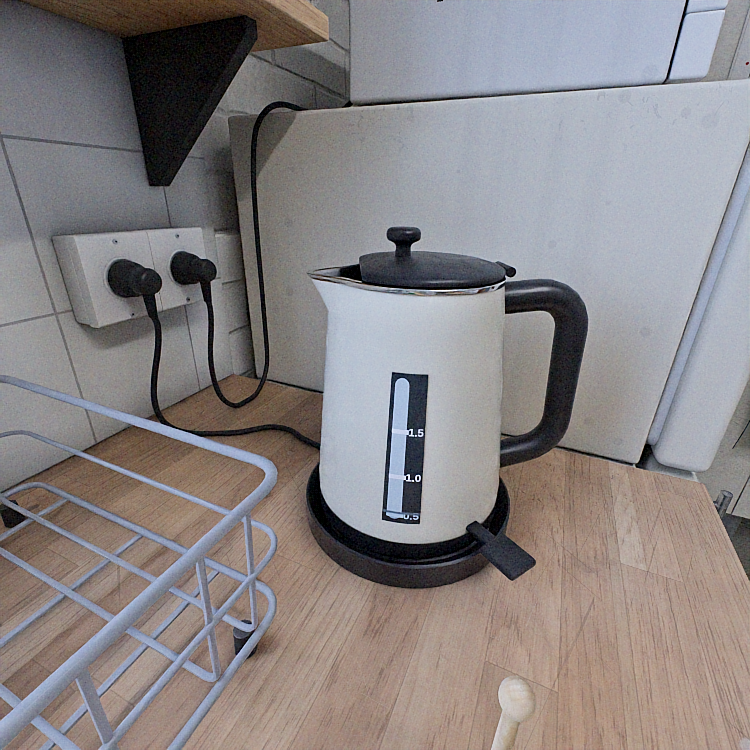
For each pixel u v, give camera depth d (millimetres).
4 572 300
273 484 211
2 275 349
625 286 392
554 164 380
